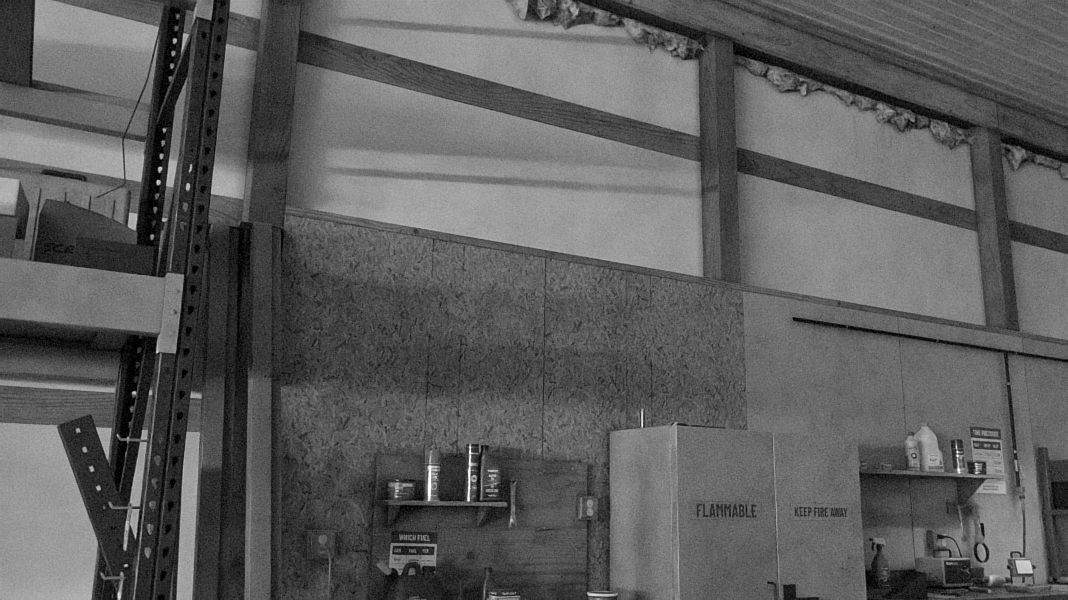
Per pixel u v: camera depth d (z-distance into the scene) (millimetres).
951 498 5327
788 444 4070
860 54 5618
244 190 3721
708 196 4933
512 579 3807
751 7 5199
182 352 2126
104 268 2140
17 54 2796
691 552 3697
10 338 2879
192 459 3441
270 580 2888
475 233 4234
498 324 4031
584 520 4032
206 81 2276
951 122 6263
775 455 4019
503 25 4531
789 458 4058
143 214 3115
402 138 4135
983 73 6045
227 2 2336
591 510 4032
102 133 3157
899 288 5677
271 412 3184
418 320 3843
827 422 4935
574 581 3951
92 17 3554
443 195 4186
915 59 5852
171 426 2086
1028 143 6598
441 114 4260
